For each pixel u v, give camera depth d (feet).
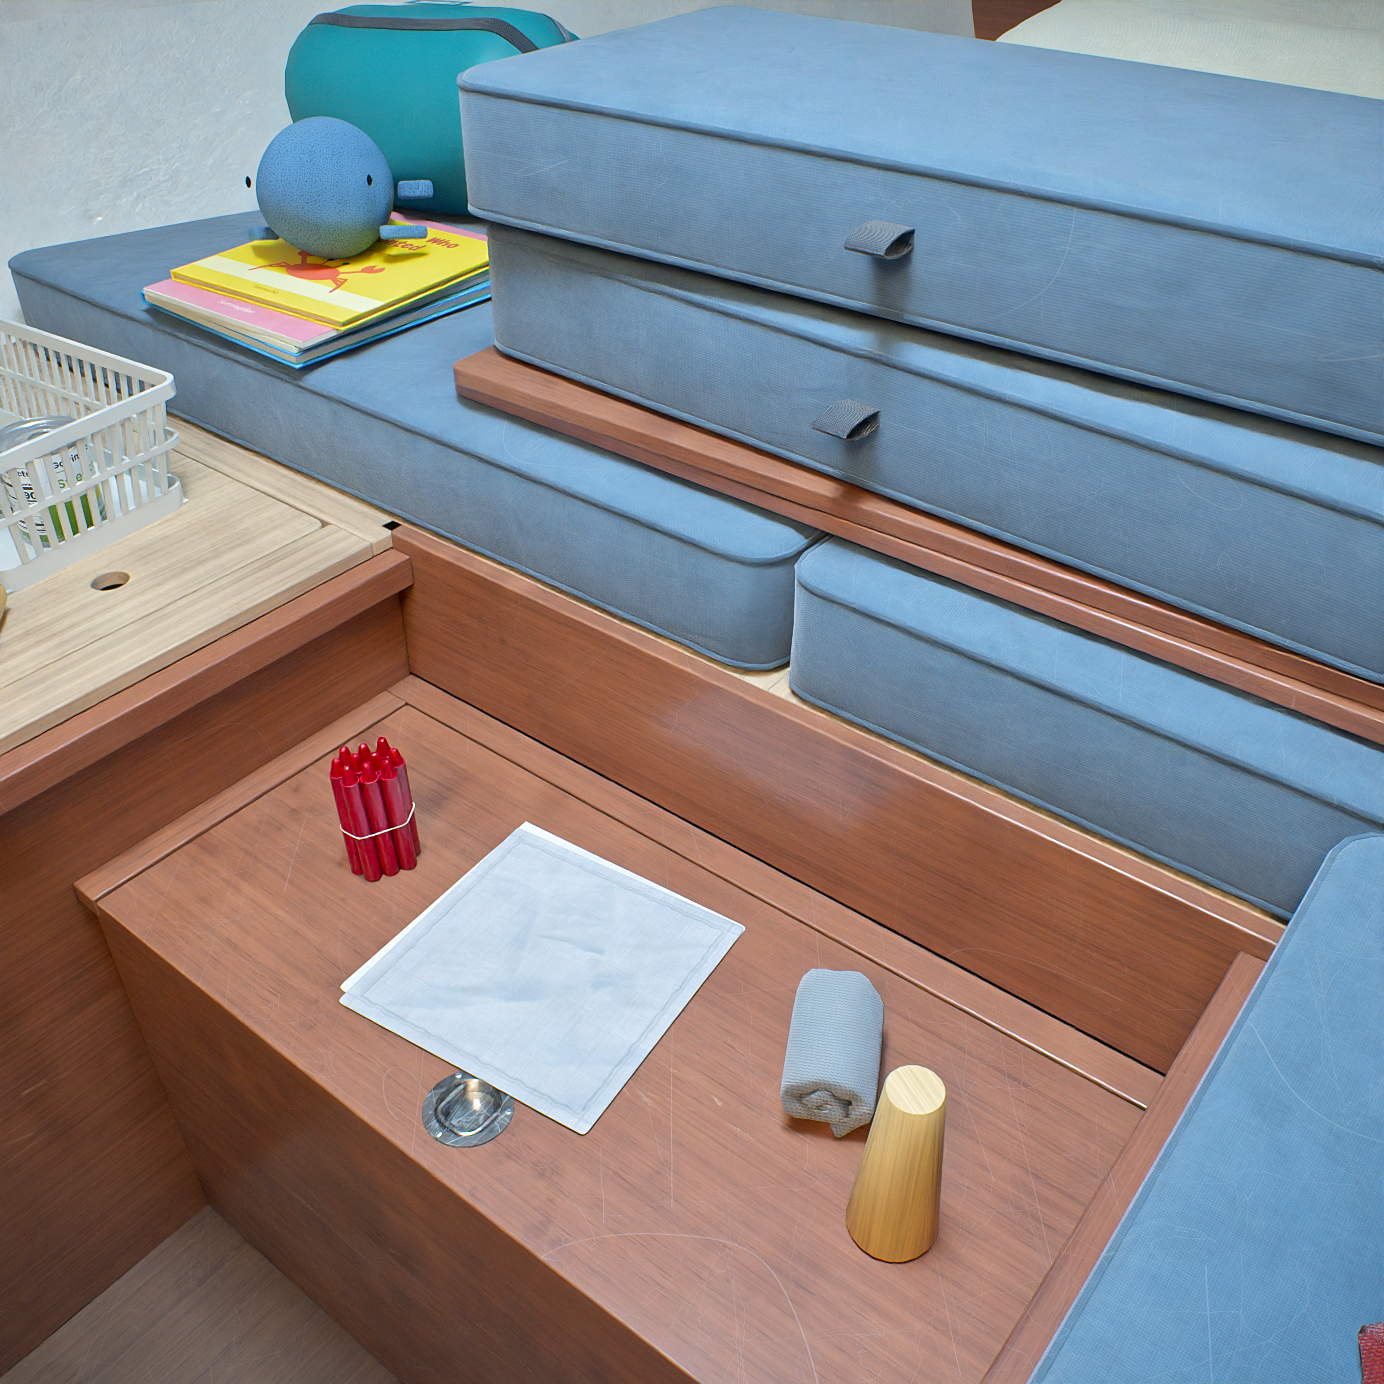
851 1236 2.380
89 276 4.111
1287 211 2.107
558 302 3.070
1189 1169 1.619
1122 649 2.502
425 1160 2.507
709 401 2.908
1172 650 2.418
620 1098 2.626
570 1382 2.653
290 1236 3.490
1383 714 2.243
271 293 3.619
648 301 2.887
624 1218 2.415
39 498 3.188
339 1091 2.629
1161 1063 2.669
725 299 2.768
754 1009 2.810
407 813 3.075
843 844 2.958
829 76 2.761
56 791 2.955
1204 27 3.792
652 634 3.121
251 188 4.828
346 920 3.001
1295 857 2.301
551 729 3.461
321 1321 3.643
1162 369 2.285
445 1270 2.802
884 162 2.390
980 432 2.492
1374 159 2.326
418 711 3.625
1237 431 2.258
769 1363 2.201
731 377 2.833
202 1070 3.240
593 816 3.292
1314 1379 1.395
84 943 3.181
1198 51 3.741
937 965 2.913
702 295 2.798
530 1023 2.762
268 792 3.367
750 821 3.126
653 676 3.093
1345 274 2.039
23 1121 3.231
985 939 2.818
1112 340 2.311
